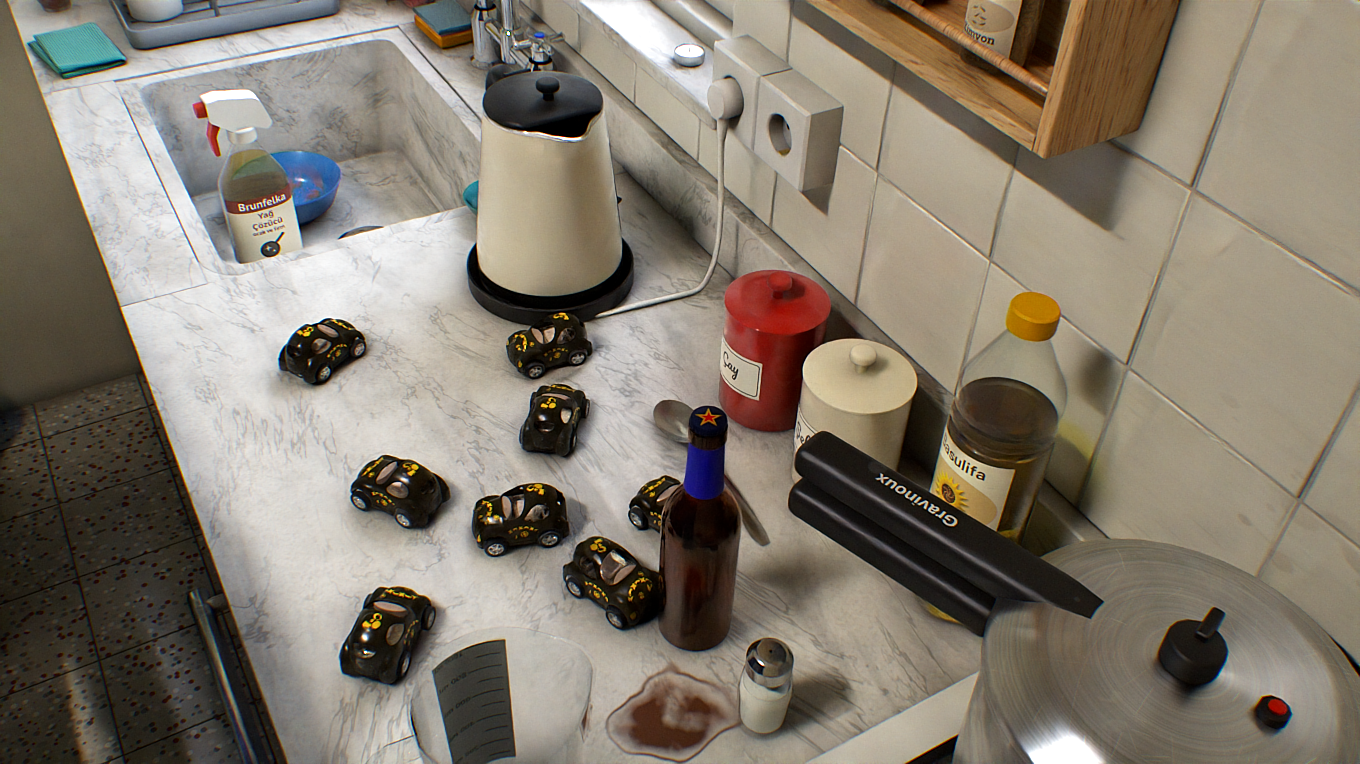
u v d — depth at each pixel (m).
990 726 0.713
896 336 1.116
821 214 1.163
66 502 2.231
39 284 2.291
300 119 1.755
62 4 1.784
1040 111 0.783
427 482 1.030
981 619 0.768
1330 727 0.666
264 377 1.171
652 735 0.886
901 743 0.882
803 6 1.083
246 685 1.947
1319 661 0.700
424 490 1.029
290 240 1.565
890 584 1.006
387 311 1.258
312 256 1.327
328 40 1.736
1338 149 0.675
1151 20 0.730
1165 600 0.727
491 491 1.068
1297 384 0.747
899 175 1.036
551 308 1.249
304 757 0.863
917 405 1.088
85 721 1.886
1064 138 0.755
